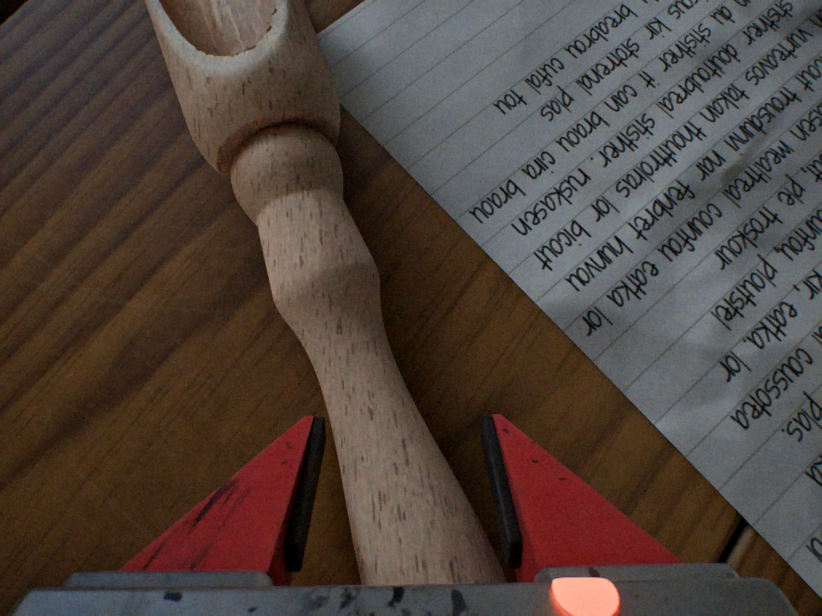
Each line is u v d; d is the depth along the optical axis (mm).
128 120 139
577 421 115
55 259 129
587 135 133
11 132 139
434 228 128
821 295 121
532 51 140
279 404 118
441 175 131
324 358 101
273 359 121
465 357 120
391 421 97
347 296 102
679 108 134
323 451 107
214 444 116
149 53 144
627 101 135
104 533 112
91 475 115
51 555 111
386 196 131
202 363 121
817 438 113
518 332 121
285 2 115
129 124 138
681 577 68
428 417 117
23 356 123
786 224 125
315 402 118
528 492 87
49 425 119
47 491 115
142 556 74
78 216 132
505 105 136
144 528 112
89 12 148
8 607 109
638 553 74
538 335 121
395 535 90
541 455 96
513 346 120
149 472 115
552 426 115
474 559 90
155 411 119
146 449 117
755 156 130
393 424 97
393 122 136
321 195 107
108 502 114
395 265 126
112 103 140
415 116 136
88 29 147
